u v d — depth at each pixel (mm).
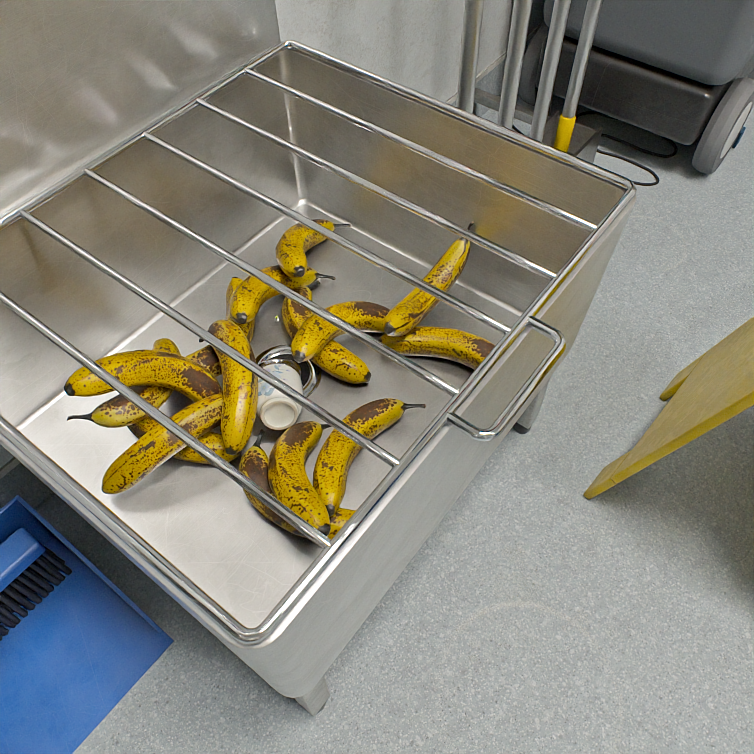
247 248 960
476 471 746
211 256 920
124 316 845
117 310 831
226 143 846
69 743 787
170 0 701
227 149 852
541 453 1002
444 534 931
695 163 1315
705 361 953
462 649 843
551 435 1020
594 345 1118
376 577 595
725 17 1087
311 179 979
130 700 815
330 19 955
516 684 819
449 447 556
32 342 753
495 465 992
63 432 787
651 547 916
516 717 798
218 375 800
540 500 959
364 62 1066
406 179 858
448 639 850
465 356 809
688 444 1008
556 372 1087
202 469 757
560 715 799
